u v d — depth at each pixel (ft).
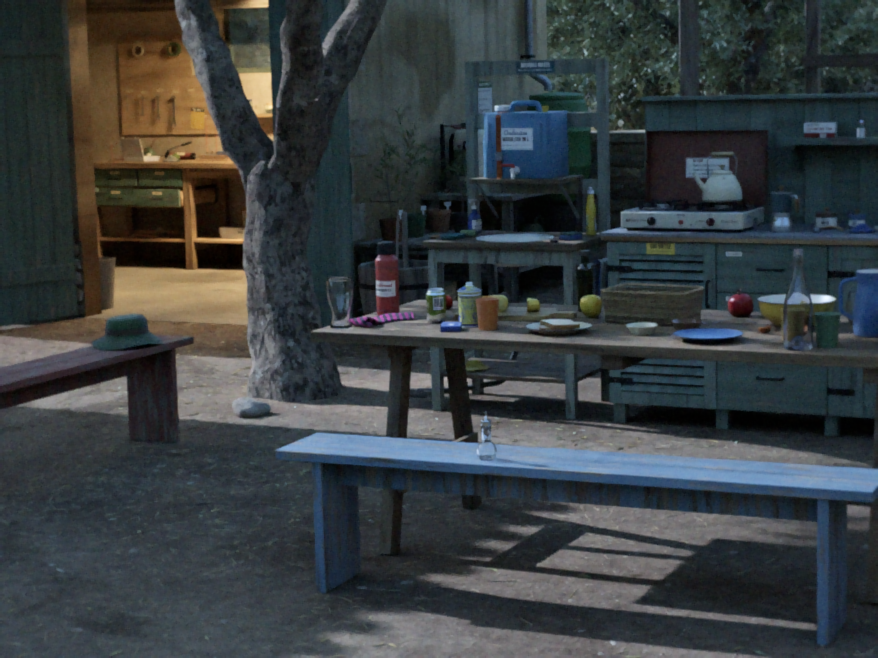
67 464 25.616
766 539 20.767
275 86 37.336
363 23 31.738
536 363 29.324
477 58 43.154
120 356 25.554
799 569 19.544
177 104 50.982
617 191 45.942
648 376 27.119
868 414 25.761
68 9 39.577
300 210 30.721
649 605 18.405
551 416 28.092
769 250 26.046
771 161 27.634
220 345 35.953
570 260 27.502
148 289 45.213
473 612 18.331
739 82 64.842
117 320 26.134
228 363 33.853
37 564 20.528
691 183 27.966
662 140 28.117
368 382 31.489
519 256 27.859
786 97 27.282
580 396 29.690
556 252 27.594
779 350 18.239
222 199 50.488
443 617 18.199
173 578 19.821
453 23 41.901
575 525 21.605
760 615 17.984
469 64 29.395
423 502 22.900
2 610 18.825
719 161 27.756
